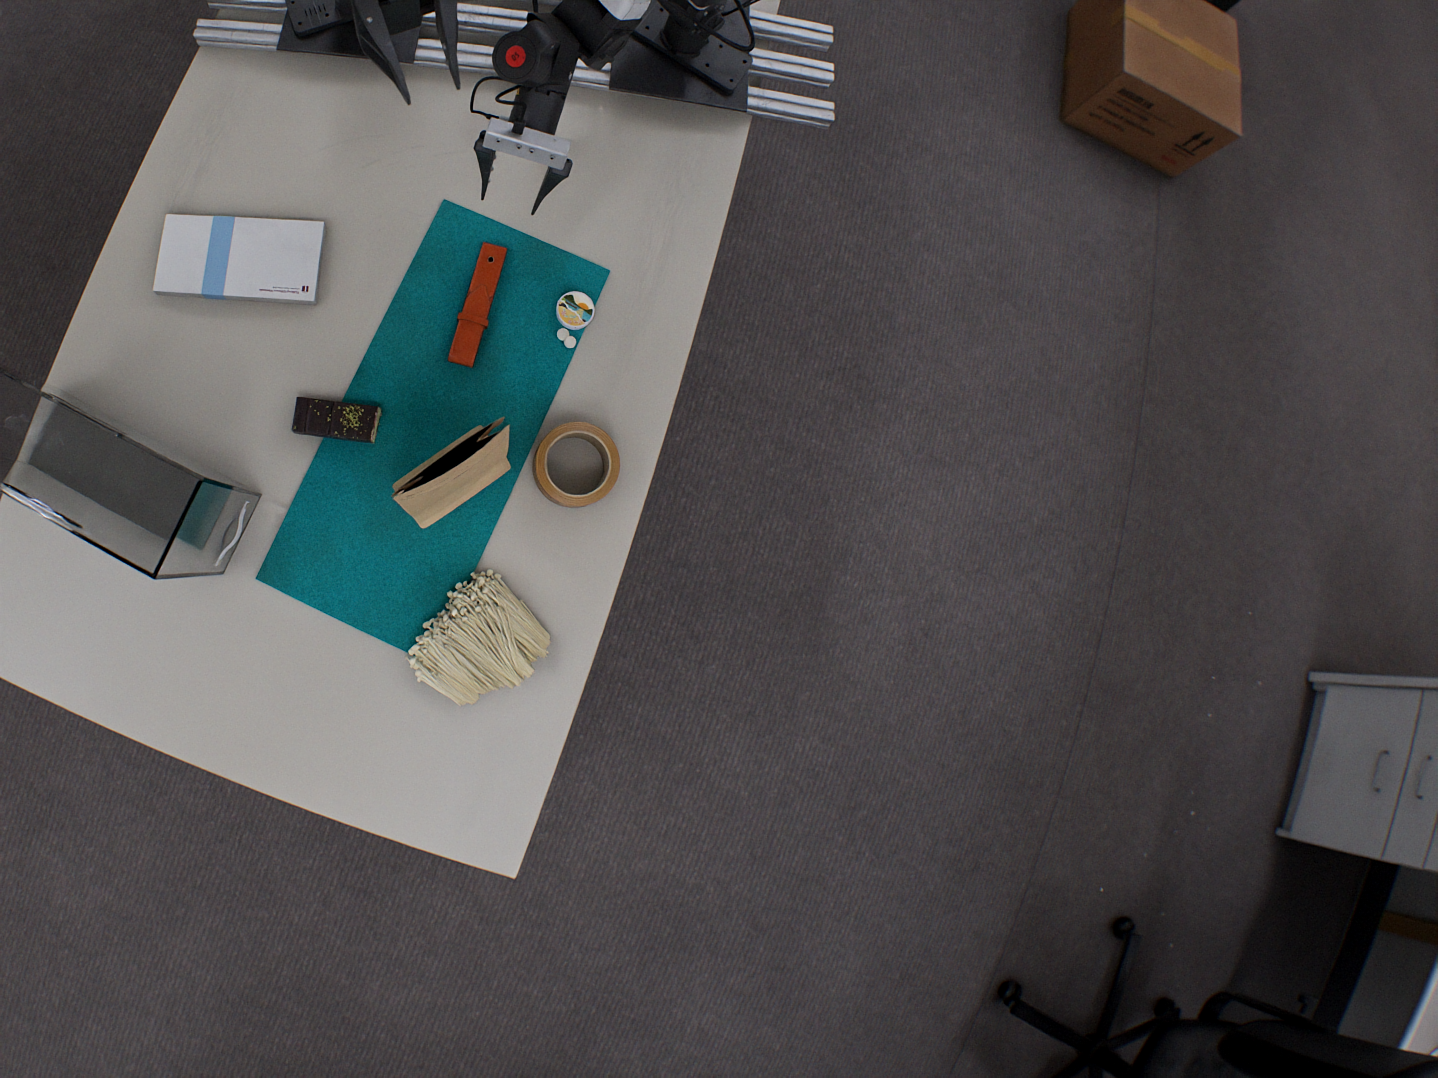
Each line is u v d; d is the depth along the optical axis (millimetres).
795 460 1846
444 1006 1590
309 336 1140
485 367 1129
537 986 1601
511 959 1615
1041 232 1968
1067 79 2042
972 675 1740
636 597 1784
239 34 1205
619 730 1724
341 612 1061
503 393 1122
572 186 1186
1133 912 1596
